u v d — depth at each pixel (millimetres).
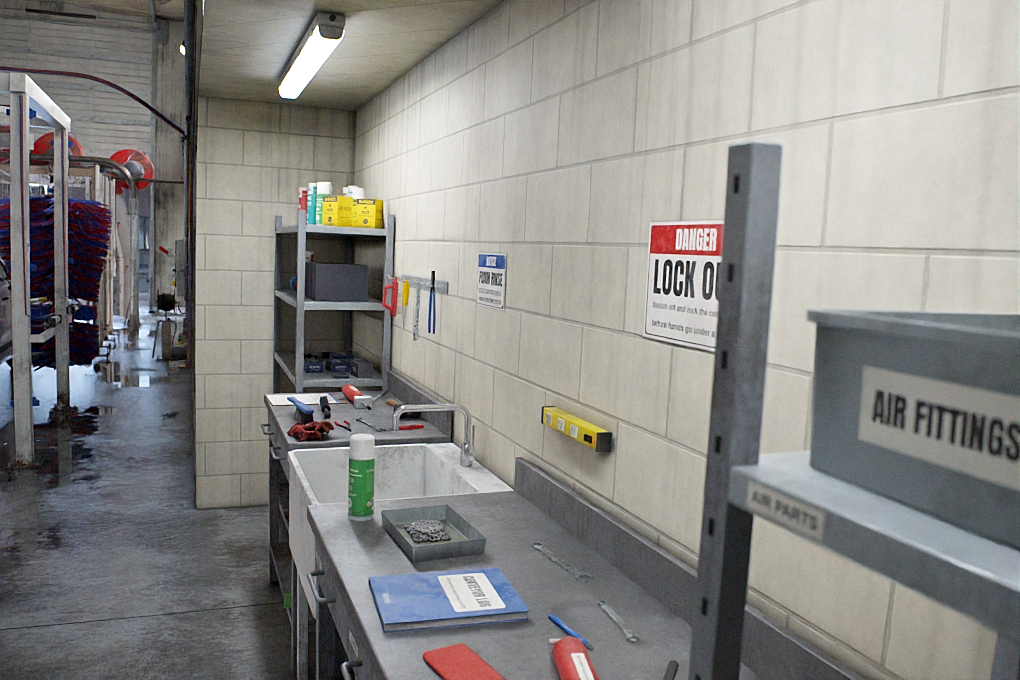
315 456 2790
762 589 1391
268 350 4743
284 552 3596
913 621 1091
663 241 1683
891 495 608
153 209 17882
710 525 715
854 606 1193
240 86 4120
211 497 4717
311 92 4229
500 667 1337
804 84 1294
